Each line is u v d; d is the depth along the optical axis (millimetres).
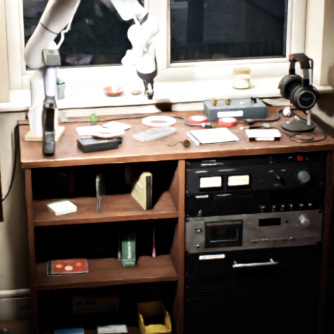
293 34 3421
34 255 2867
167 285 3178
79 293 3260
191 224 2904
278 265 2980
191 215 2894
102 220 2860
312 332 3069
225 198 2887
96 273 2976
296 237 2953
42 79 2903
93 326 3165
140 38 2704
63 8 2753
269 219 2925
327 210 2922
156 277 2941
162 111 3271
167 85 3374
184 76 3428
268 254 2964
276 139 2882
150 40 2805
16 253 3385
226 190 2880
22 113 3221
